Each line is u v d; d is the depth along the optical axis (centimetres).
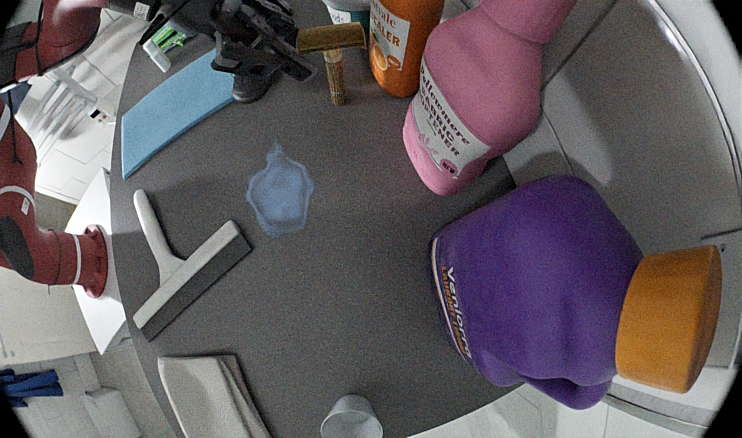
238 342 28.6
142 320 27.1
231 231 29.9
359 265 30.7
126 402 95.6
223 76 35.6
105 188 47.6
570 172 21.9
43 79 21.6
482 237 15.4
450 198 32.3
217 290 29.8
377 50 29.1
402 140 33.7
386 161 33.1
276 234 31.3
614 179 16.0
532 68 12.1
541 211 11.0
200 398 24.8
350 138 33.7
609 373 6.5
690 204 7.7
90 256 39.5
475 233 16.7
